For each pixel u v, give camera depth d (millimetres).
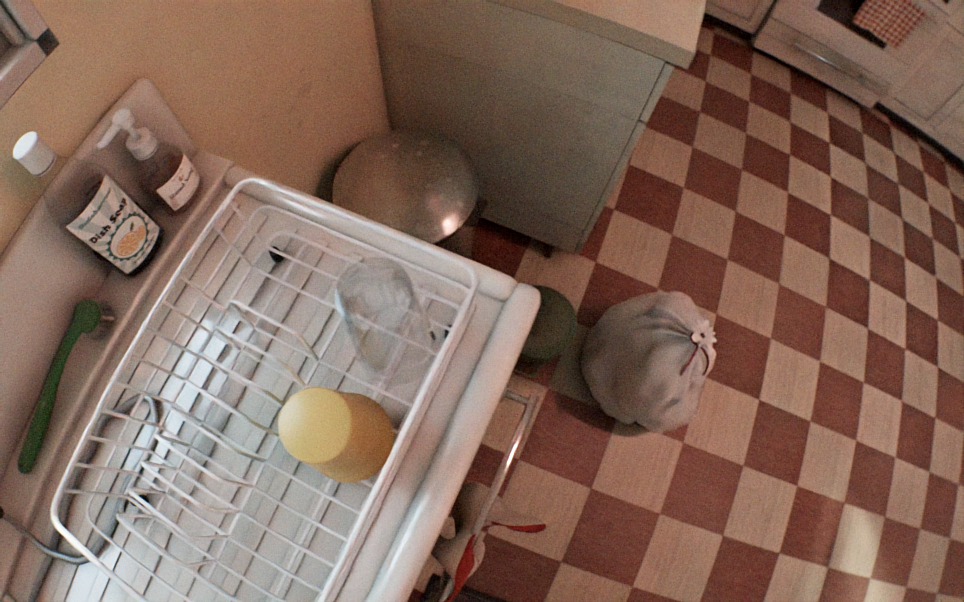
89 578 390
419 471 466
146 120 491
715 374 1414
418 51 971
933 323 1507
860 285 1562
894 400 1378
